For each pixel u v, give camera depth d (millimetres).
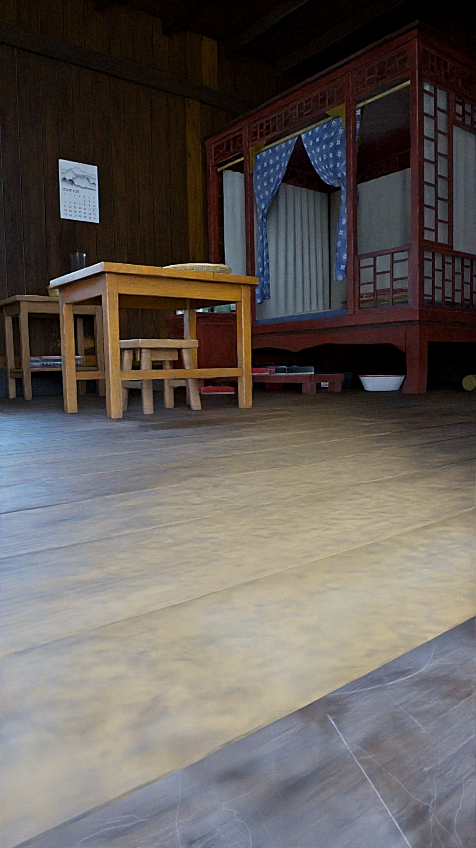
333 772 248
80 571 525
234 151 4612
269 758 259
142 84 4526
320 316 4097
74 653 373
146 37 4533
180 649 376
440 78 3426
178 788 241
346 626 404
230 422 1910
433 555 549
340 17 4632
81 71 4230
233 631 400
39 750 275
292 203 5417
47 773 259
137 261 4619
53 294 3982
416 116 3293
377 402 2748
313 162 4042
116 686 332
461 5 4465
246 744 269
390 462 1074
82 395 4186
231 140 4644
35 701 318
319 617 420
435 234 3502
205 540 613
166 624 414
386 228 5209
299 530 643
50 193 4155
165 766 263
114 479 965
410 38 3268
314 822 220
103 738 284
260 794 236
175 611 436
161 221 4730
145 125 4583
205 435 1563
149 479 959
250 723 295
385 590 467
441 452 1179
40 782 253
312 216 5595
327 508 739
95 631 404
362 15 4532
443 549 565
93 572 522
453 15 4603
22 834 223
